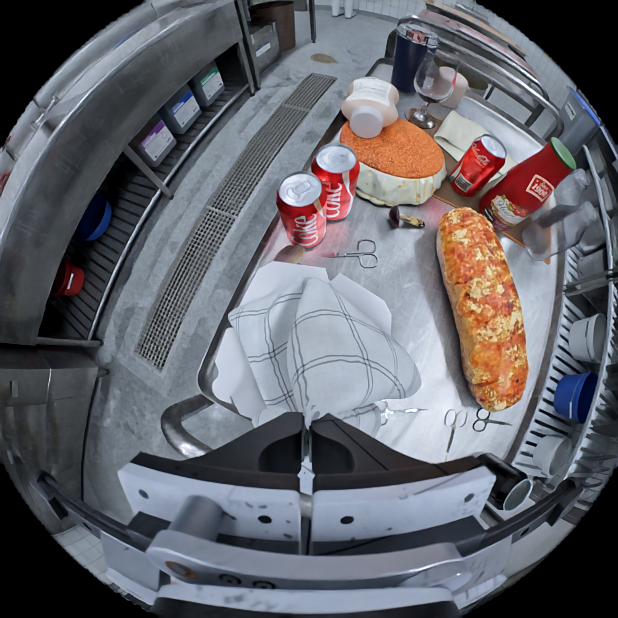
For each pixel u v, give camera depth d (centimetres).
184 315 135.1
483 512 25.2
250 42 102.2
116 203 136.7
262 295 28.7
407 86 40.8
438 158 35.5
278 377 25.0
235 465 6.4
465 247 30.2
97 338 122.9
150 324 125.6
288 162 132.9
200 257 127.8
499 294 28.4
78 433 93.6
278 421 10.1
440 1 89.1
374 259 37.4
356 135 35.8
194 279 125.1
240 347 28.1
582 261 96.0
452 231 31.7
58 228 68.1
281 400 25.2
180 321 134.7
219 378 24.0
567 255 101.6
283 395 25.2
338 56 151.1
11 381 46.4
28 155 53.4
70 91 53.4
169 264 126.9
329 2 160.2
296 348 16.6
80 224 110.8
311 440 9.5
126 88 61.0
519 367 26.7
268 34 117.6
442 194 38.4
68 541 45.0
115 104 62.1
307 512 19.0
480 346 29.3
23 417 52.0
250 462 6.7
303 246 36.7
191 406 28.7
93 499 105.4
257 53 126.0
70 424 86.8
